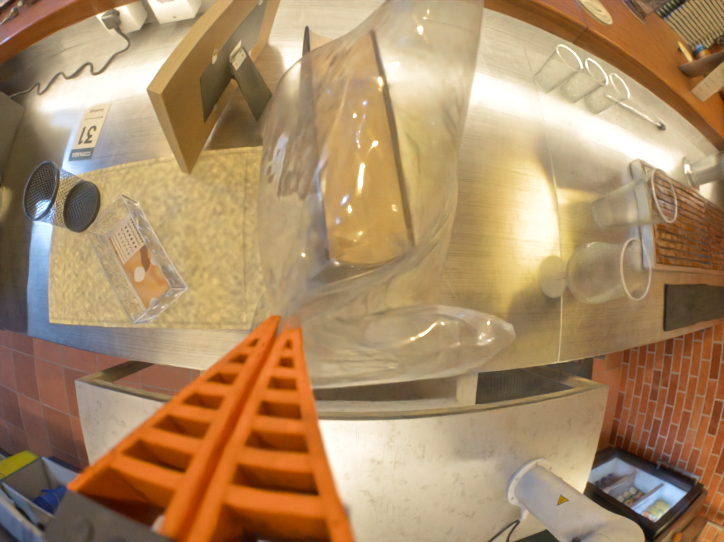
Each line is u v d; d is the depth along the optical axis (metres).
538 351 0.398
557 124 0.441
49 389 1.026
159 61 0.362
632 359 1.381
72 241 0.321
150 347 0.332
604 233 0.435
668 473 0.819
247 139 0.371
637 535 0.197
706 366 0.823
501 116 0.424
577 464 0.499
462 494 0.462
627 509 0.730
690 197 0.467
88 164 0.335
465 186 0.403
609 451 1.278
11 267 0.298
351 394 1.006
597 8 0.283
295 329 0.086
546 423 0.494
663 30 0.356
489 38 0.442
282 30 0.392
